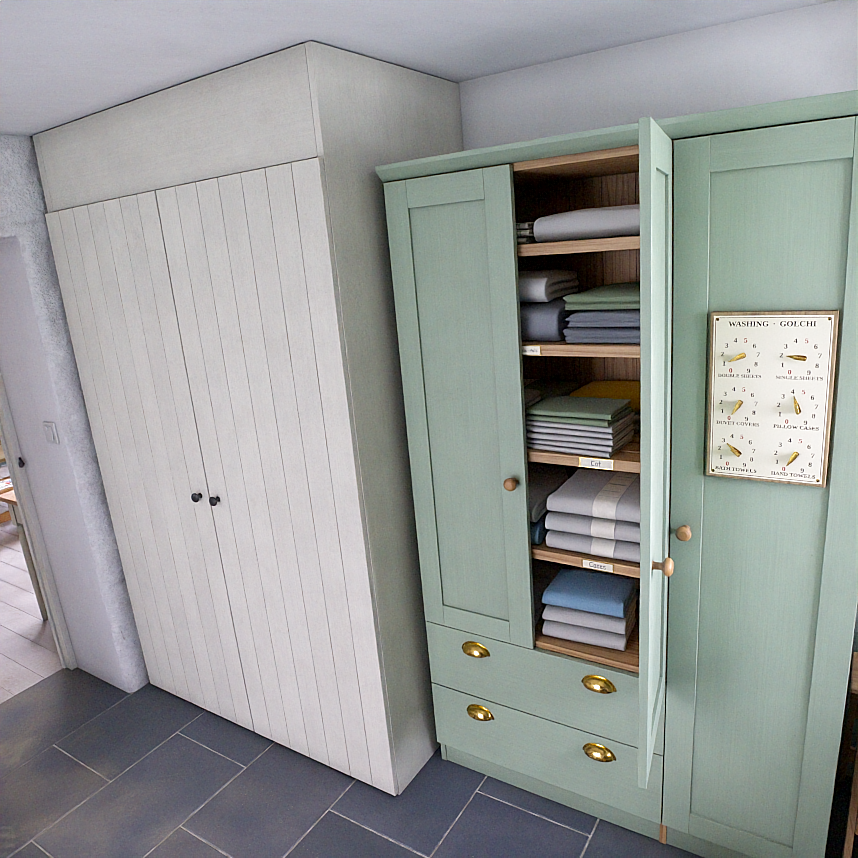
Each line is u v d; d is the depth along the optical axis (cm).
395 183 182.2
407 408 200.9
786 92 173.4
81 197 229.2
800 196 133.2
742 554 159.2
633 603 199.9
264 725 252.9
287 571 219.7
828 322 134.8
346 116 175.6
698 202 143.1
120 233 219.5
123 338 234.3
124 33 145.2
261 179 180.4
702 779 181.5
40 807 229.2
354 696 218.7
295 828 213.5
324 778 233.7
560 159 158.7
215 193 191.1
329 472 196.5
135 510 261.1
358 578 202.2
